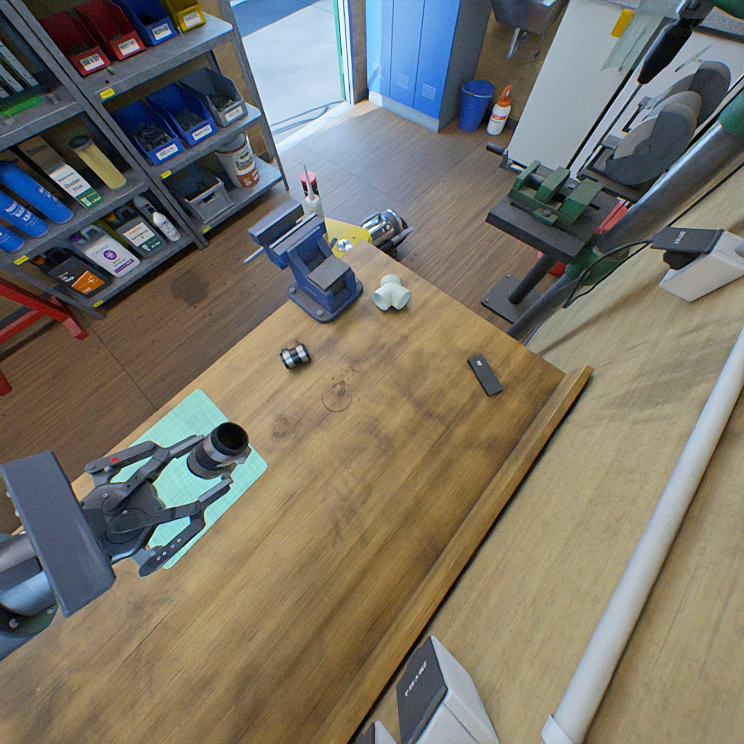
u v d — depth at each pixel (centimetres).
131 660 43.0
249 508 50.6
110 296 167.9
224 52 165.8
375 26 206.9
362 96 255.0
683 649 16.6
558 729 17.0
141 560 24.4
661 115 69.6
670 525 20.6
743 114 40.0
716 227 54.7
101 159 132.0
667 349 39.5
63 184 126.6
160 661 42.9
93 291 163.7
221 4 152.2
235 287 179.4
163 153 148.3
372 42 216.3
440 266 180.3
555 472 40.9
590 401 47.3
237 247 192.6
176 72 156.1
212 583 46.5
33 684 42.3
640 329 50.8
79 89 112.3
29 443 145.0
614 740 16.3
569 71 152.3
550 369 58.8
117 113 147.2
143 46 125.8
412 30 193.0
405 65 212.0
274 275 182.1
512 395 57.0
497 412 55.7
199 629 44.2
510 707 22.5
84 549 18.2
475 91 223.5
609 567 23.9
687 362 34.1
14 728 40.5
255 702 40.7
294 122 247.5
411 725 21.9
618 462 31.8
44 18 114.8
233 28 132.9
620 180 83.7
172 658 42.9
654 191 53.3
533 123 179.2
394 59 214.3
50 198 127.3
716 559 18.3
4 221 133.1
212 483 52.3
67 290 182.1
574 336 83.4
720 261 37.3
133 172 149.0
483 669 27.2
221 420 56.8
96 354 164.0
